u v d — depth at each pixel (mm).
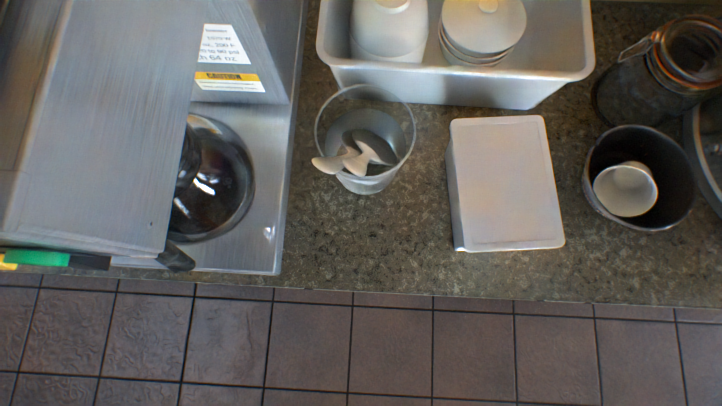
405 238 557
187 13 241
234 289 1512
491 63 556
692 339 1446
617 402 1395
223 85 509
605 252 549
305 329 1472
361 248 554
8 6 151
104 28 169
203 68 472
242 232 515
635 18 645
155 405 1411
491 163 479
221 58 448
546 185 471
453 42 537
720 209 520
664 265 543
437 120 603
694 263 543
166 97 222
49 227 145
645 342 1446
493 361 1435
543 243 453
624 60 515
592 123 599
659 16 646
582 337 1453
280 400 1411
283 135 550
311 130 601
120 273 549
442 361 1437
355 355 1447
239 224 518
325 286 541
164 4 215
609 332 1456
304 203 572
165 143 223
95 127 166
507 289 537
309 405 1405
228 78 491
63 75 148
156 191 216
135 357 1452
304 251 554
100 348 1462
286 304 1496
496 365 1432
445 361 1437
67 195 153
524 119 493
